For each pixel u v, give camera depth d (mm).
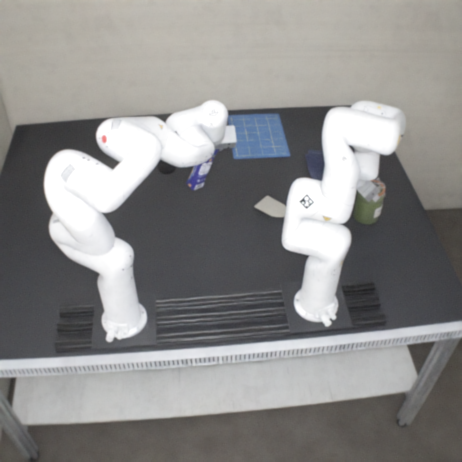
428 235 1838
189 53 2287
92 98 2401
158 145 1120
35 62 2247
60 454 2048
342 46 2313
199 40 2248
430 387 1906
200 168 1608
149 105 2453
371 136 1222
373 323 1567
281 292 1631
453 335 1586
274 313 1572
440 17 2234
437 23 2254
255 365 2087
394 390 2005
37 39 2174
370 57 2359
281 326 1545
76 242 1219
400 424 2116
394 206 1940
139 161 1085
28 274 1702
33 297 1637
